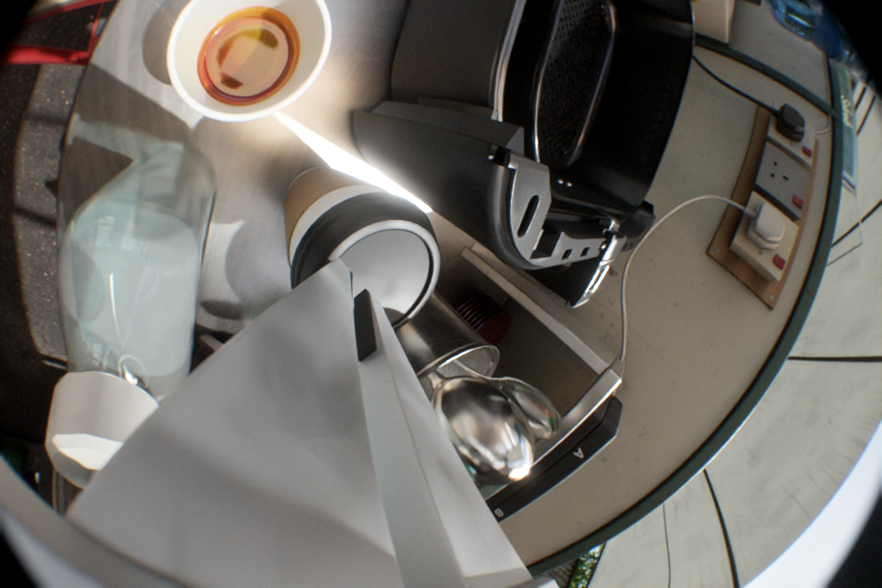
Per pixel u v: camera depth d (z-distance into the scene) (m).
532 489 0.219
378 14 0.112
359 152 0.170
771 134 0.135
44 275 0.313
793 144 0.108
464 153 0.080
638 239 0.230
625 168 0.238
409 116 0.106
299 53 0.090
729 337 0.216
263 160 0.136
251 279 0.176
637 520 0.234
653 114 0.192
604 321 0.341
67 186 0.053
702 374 0.235
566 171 0.276
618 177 0.245
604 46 0.192
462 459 0.099
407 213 0.098
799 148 0.101
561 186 0.169
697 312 0.252
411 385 0.056
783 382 0.908
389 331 0.074
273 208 0.158
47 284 0.333
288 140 0.138
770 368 0.160
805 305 0.127
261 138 0.127
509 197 0.080
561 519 0.313
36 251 0.258
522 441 0.098
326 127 0.146
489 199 0.082
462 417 0.110
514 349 0.426
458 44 0.089
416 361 0.145
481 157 0.075
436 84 0.109
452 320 0.171
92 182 0.067
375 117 0.120
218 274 0.157
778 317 0.163
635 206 0.226
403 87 0.133
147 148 0.084
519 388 0.193
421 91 0.121
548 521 0.325
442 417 0.113
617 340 0.324
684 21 0.103
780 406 0.796
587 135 0.261
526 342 0.415
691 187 0.263
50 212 0.272
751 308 0.196
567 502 0.316
